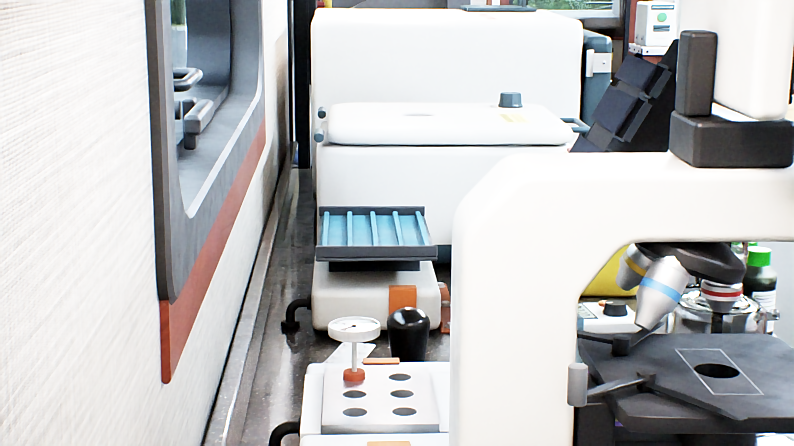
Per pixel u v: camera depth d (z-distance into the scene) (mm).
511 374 688
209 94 1405
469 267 674
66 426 503
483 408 691
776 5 611
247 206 1421
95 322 557
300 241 1858
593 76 2027
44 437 467
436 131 1654
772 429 661
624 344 751
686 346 773
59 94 489
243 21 1553
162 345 752
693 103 682
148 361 707
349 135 1647
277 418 1160
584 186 666
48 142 471
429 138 1652
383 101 2014
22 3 437
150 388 715
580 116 2058
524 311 680
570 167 677
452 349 732
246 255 1406
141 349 682
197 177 962
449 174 1660
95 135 558
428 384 993
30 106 445
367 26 1995
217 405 1037
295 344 1374
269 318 1470
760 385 707
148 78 707
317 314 1392
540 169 670
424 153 1653
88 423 545
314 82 2004
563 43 2010
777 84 619
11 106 420
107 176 585
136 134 666
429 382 997
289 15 2466
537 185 665
